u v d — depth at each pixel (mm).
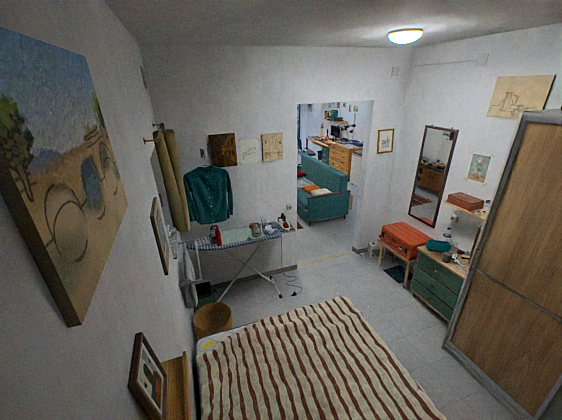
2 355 277
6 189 316
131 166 1085
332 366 1869
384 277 3662
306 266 3931
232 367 1878
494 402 2215
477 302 2252
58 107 467
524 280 1890
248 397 1700
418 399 1657
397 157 3640
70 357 401
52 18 559
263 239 2962
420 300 3261
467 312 2356
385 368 1838
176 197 2313
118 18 1423
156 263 1258
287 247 3677
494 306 2122
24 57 385
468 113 2653
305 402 1666
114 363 561
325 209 4968
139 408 665
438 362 2541
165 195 2290
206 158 2847
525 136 1743
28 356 314
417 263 3110
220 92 2641
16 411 282
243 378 1805
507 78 2279
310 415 1598
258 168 3085
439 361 2550
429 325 2926
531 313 1883
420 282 3117
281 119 2949
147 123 1885
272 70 2720
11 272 311
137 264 900
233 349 2016
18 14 428
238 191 3115
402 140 3507
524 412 2034
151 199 1452
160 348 1021
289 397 1687
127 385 612
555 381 1815
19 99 354
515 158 1816
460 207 2698
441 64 2830
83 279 447
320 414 1598
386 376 1788
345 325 2146
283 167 3184
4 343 282
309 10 1386
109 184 683
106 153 704
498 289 2070
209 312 2771
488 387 2289
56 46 504
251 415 1602
